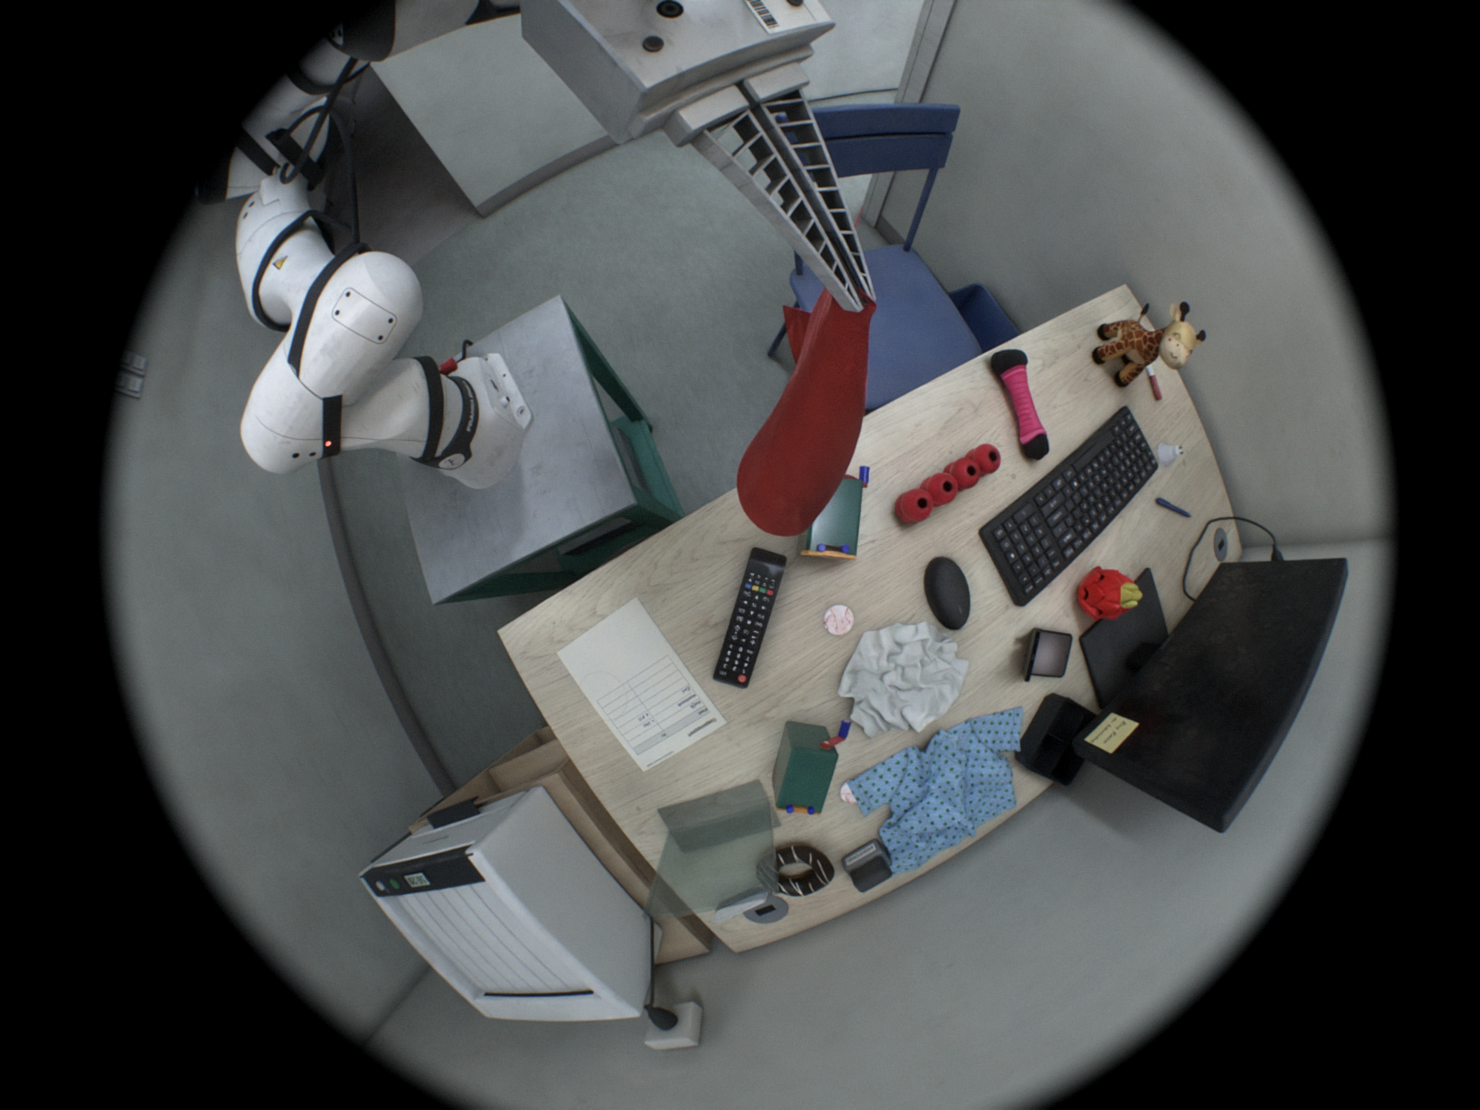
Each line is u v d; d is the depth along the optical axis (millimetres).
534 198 1419
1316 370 249
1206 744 258
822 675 564
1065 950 247
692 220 1394
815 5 68
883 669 542
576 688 564
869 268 902
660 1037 323
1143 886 249
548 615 571
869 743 557
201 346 581
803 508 348
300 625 910
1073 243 701
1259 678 246
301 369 217
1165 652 442
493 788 865
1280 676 215
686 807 551
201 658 458
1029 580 553
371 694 1105
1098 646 548
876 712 556
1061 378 594
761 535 578
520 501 586
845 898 535
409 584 1301
